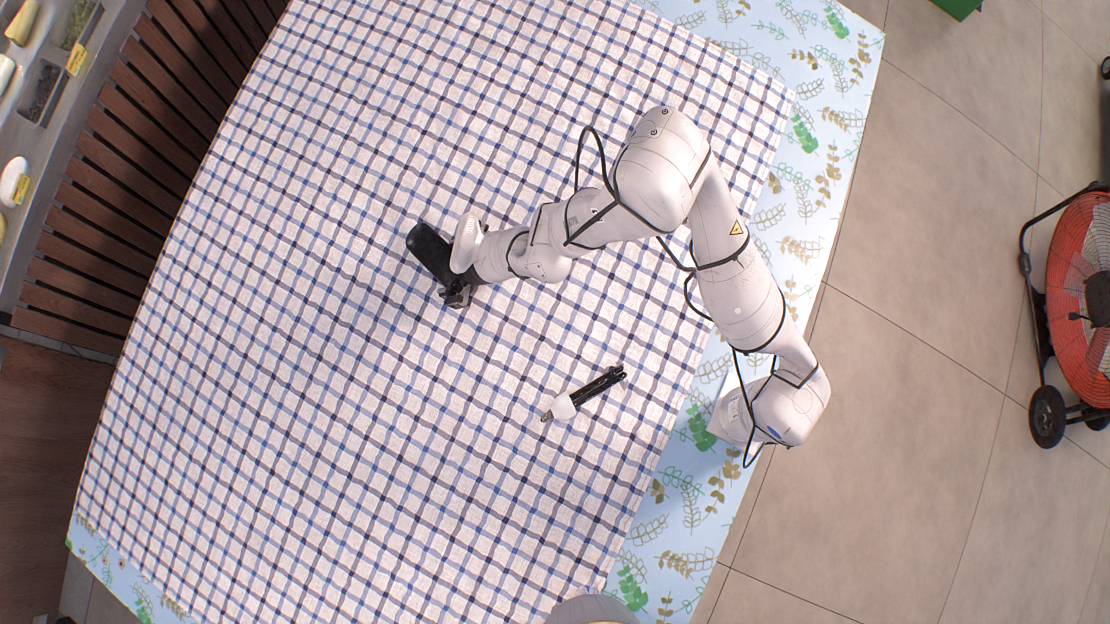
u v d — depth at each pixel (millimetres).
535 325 1277
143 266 1842
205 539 1224
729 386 1246
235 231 1314
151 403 1265
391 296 1289
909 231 2102
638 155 679
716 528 1219
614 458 1241
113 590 1206
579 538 1221
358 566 1217
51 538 1714
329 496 1235
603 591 1207
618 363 1254
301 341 1279
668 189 668
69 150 1338
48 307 1434
